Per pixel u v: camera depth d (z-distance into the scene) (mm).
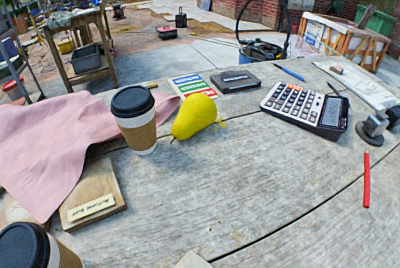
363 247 194
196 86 474
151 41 3122
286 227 232
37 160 261
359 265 178
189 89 465
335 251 199
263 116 394
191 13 4768
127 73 2256
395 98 465
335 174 285
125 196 272
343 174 284
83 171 281
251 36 3307
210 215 251
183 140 350
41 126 356
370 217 223
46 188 249
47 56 3204
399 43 3114
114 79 1923
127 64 2457
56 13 1328
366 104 436
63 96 393
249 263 203
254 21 3967
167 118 395
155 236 231
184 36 3279
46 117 370
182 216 251
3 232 122
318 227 226
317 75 543
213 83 484
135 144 296
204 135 358
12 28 1369
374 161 297
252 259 207
